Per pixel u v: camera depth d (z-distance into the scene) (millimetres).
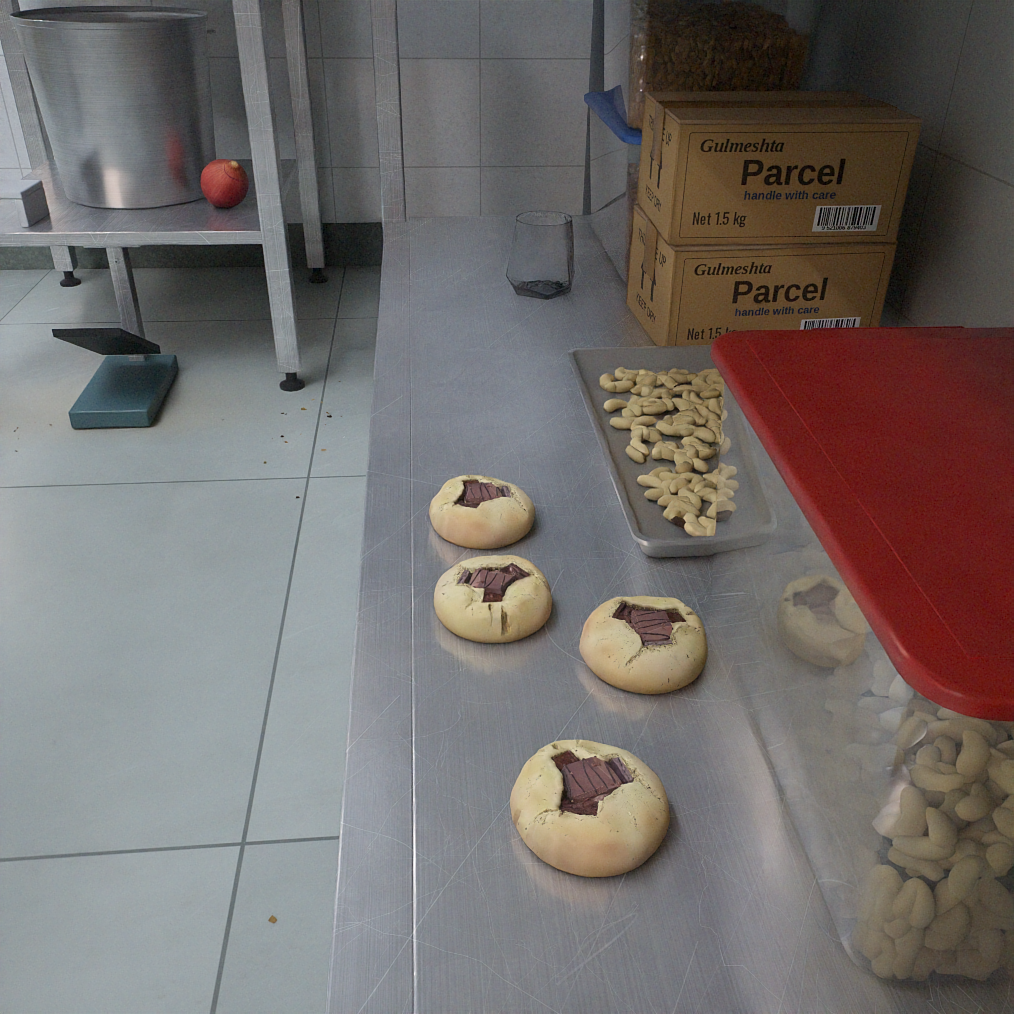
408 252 1486
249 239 1437
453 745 605
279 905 738
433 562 776
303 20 1745
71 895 744
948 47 1147
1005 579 409
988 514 454
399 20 1845
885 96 1303
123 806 818
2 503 1230
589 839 513
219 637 1008
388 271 1406
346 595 1073
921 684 362
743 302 1116
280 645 999
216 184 1485
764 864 533
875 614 393
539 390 1060
